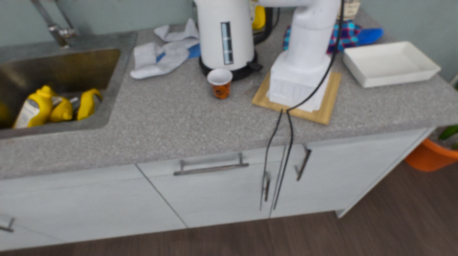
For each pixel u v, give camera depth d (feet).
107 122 1.818
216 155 1.950
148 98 1.971
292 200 3.038
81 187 2.177
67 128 1.796
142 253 3.855
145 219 3.079
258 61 2.192
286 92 1.631
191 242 3.904
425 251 3.538
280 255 3.667
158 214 2.972
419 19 3.155
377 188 4.243
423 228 3.748
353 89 1.832
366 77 1.745
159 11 2.744
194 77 2.111
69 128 1.794
